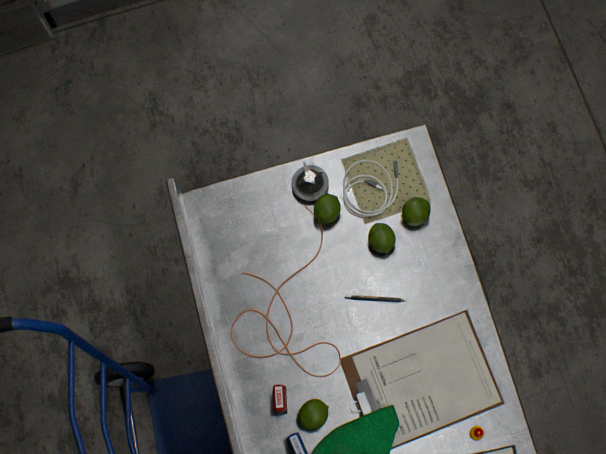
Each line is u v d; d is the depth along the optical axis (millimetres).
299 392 1858
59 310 2857
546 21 3143
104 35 3180
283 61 3119
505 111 3032
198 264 1936
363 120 3036
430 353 1872
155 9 3207
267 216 1984
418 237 1958
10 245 2934
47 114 3085
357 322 1902
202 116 3060
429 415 1831
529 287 2833
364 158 2020
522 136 3001
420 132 2037
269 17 3178
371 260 1944
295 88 3083
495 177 2956
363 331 1895
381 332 1893
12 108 3098
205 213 1991
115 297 2865
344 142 3012
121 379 2626
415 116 3035
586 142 2987
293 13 3181
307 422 1786
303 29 3158
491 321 1893
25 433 2732
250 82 3096
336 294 1923
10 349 2820
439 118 3031
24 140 3056
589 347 2764
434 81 3076
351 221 1974
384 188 1990
